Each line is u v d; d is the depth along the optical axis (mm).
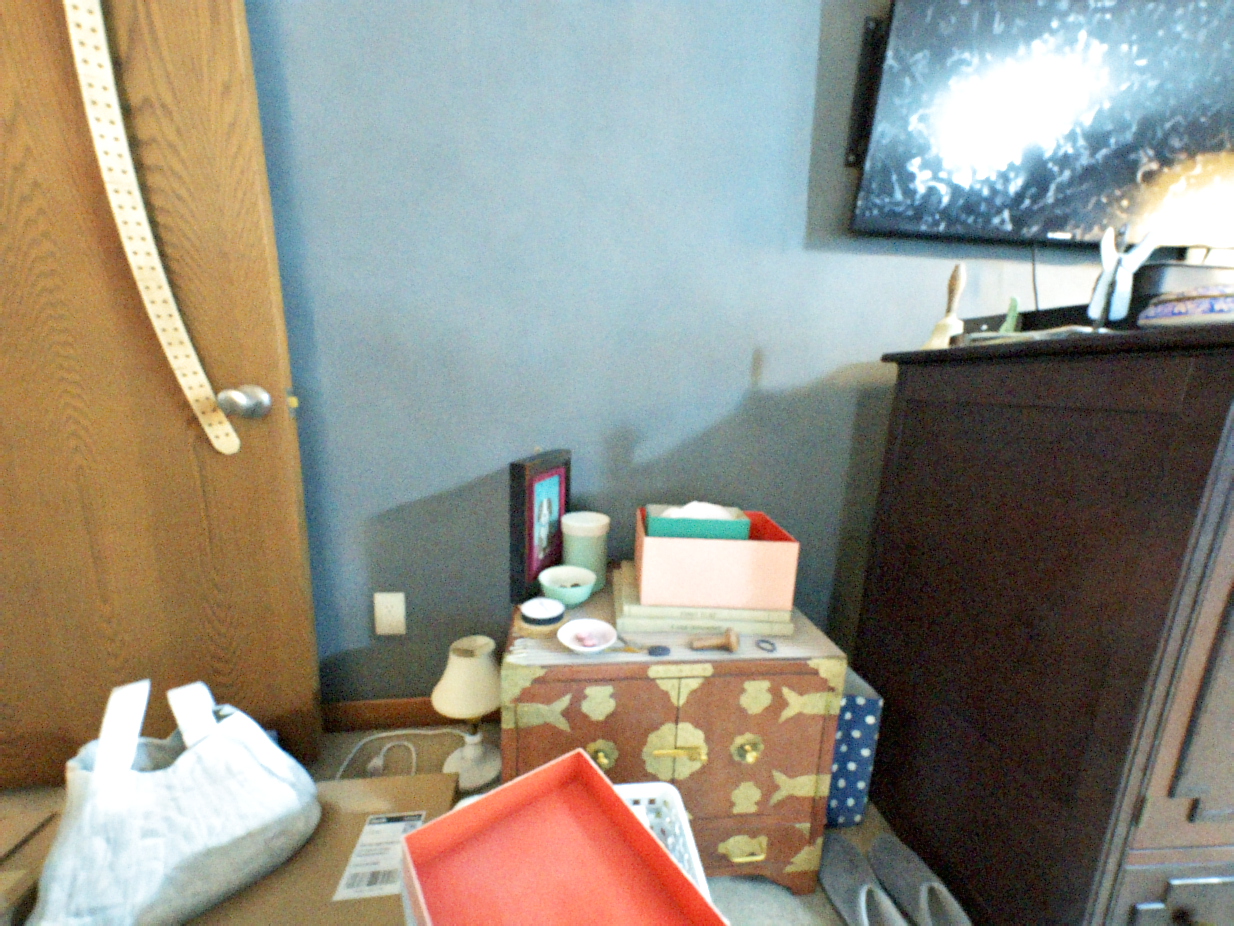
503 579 1292
